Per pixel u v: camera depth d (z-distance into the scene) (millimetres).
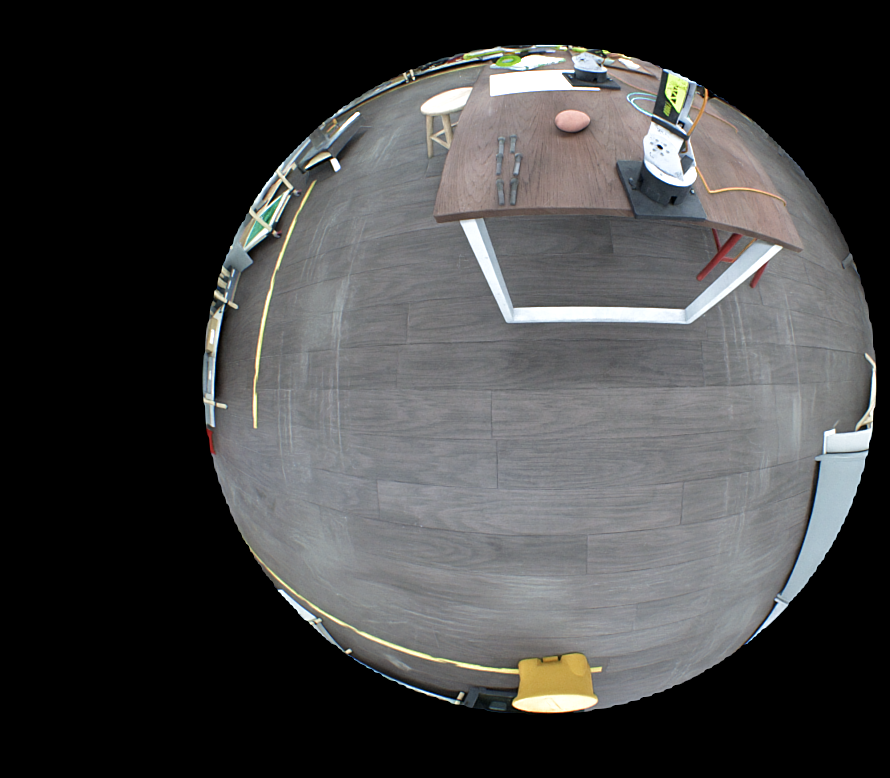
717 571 1060
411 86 1641
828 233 1271
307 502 1168
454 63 1519
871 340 1138
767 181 503
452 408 1203
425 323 1253
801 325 1190
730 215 486
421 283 1278
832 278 1219
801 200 1310
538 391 1199
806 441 1114
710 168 505
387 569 1119
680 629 1019
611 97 550
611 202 494
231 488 1184
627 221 1283
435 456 1181
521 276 1262
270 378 1262
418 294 1272
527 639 1054
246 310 1345
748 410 1153
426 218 1326
